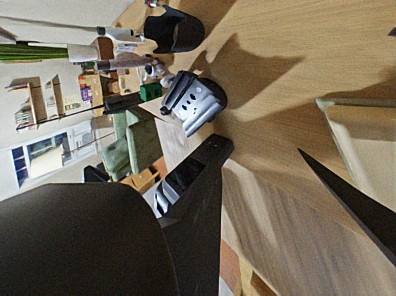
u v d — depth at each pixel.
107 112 0.335
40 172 1.542
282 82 0.140
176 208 0.073
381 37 0.093
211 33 0.200
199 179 0.090
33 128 2.037
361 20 0.098
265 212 0.254
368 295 0.167
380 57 0.094
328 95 0.116
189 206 0.072
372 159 0.078
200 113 0.168
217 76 0.202
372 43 0.096
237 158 0.195
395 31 0.083
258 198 0.261
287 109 0.140
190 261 0.058
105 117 2.926
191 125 0.185
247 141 0.179
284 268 0.241
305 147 0.133
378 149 0.076
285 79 0.138
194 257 0.060
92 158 2.715
